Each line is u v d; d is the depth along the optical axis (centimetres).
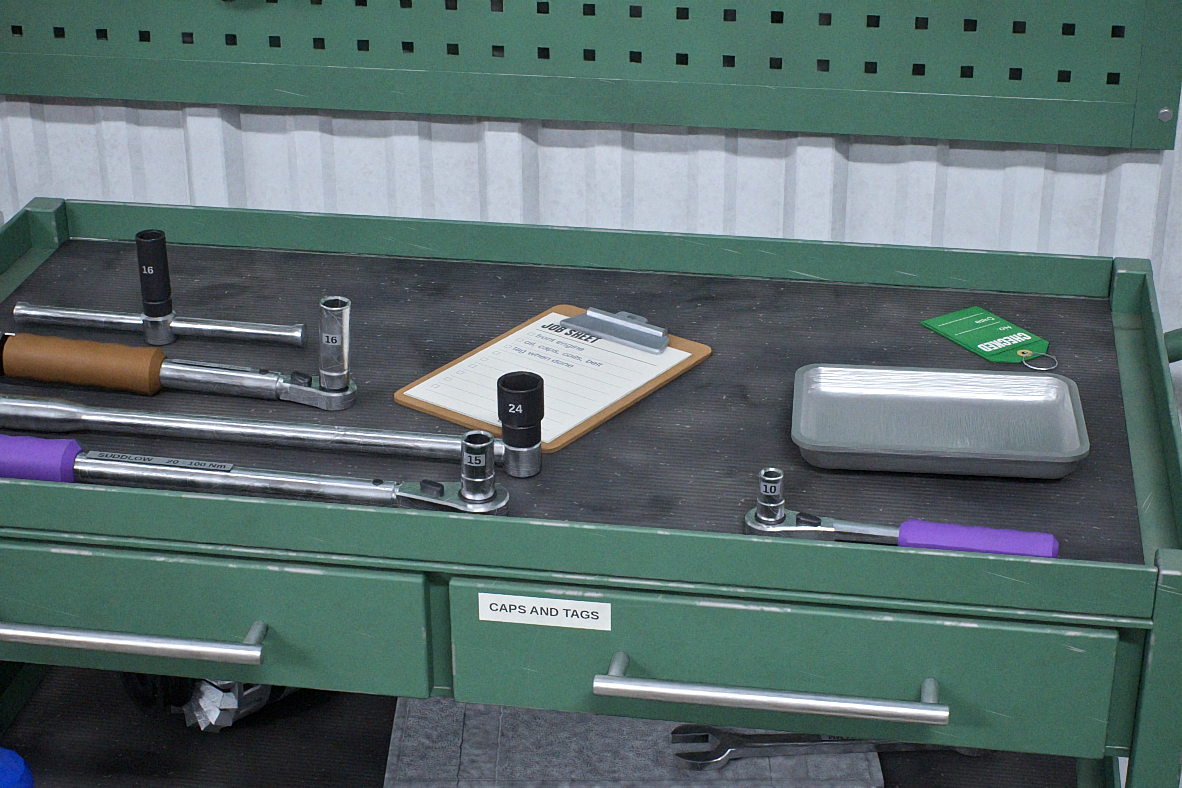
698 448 148.1
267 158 185.4
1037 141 169.2
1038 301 170.9
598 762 172.9
